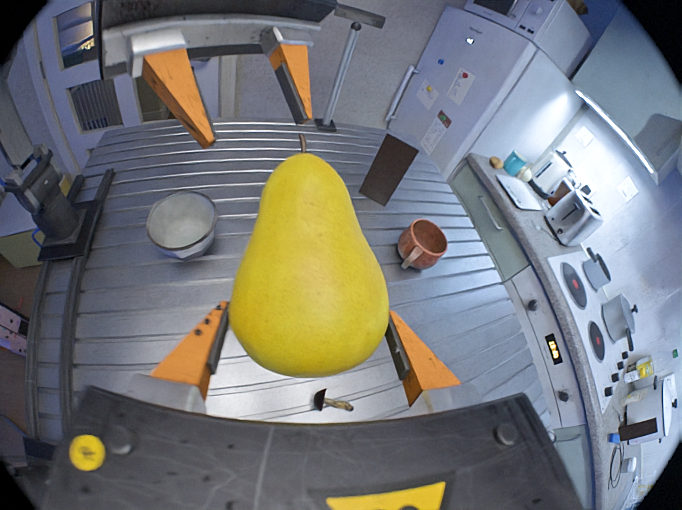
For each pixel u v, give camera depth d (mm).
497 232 839
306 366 78
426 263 479
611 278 723
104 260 347
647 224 523
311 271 78
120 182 436
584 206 638
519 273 757
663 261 454
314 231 85
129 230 390
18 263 787
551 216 779
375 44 914
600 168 711
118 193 420
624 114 394
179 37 60
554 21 395
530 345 708
